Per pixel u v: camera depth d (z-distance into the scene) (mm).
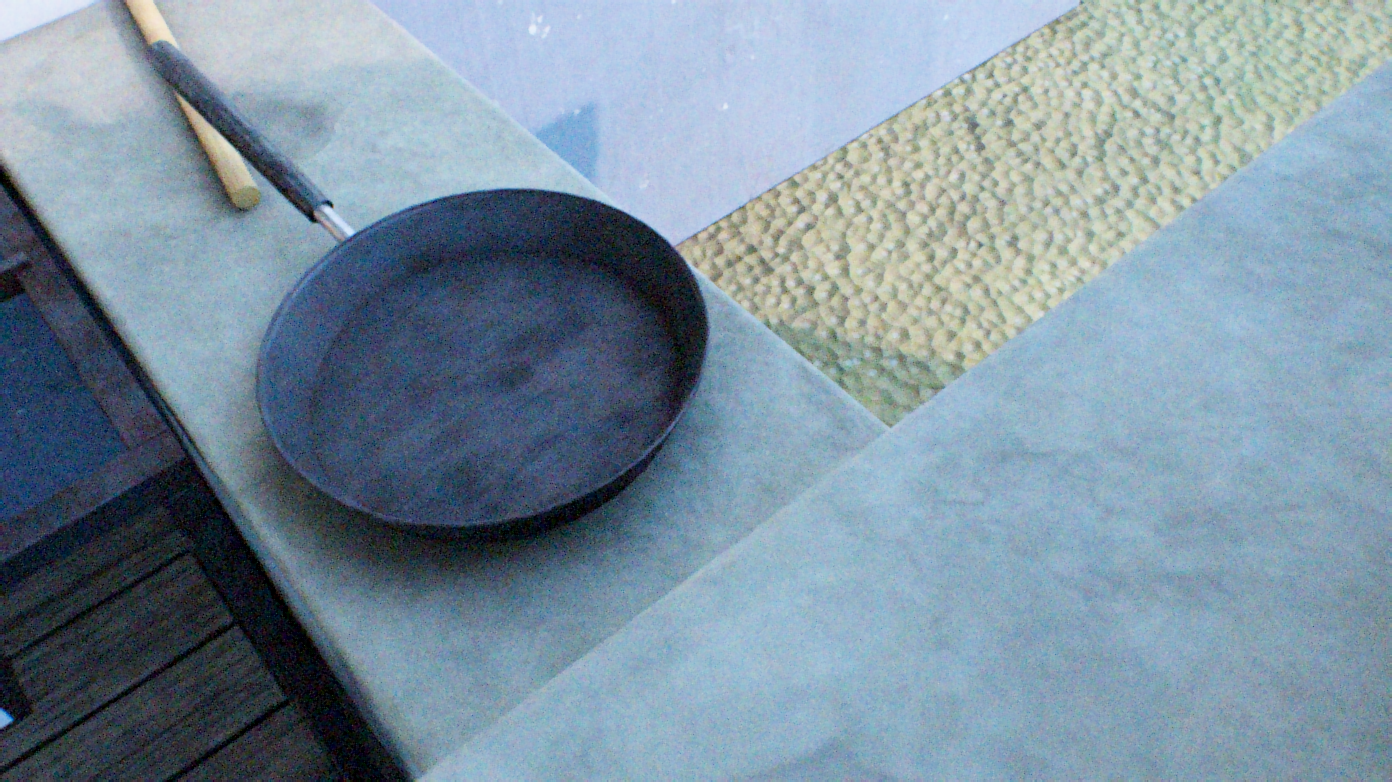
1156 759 368
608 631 560
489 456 624
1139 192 1666
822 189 1697
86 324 714
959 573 414
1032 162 1717
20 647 1076
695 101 1486
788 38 1532
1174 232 519
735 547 426
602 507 606
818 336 1515
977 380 470
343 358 673
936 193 1682
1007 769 368
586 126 1387
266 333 639
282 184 709
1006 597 407
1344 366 467
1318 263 504
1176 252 511
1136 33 1911
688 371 637
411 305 698
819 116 1676
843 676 390
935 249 1609
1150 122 1765
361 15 908
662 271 679
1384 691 380
